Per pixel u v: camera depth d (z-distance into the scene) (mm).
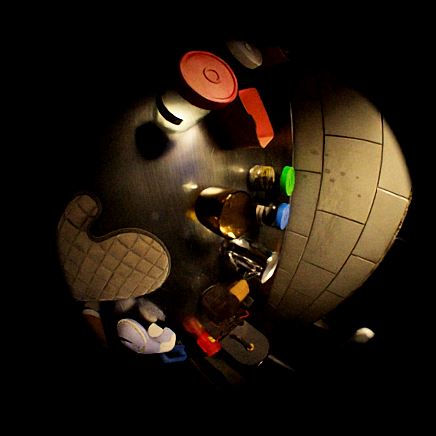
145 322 168
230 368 774
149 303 174
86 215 67
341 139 158
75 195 54
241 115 140
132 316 143
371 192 149
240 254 255
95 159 70
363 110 82
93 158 67
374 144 102
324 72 83
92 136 54
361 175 156
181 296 238
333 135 168
